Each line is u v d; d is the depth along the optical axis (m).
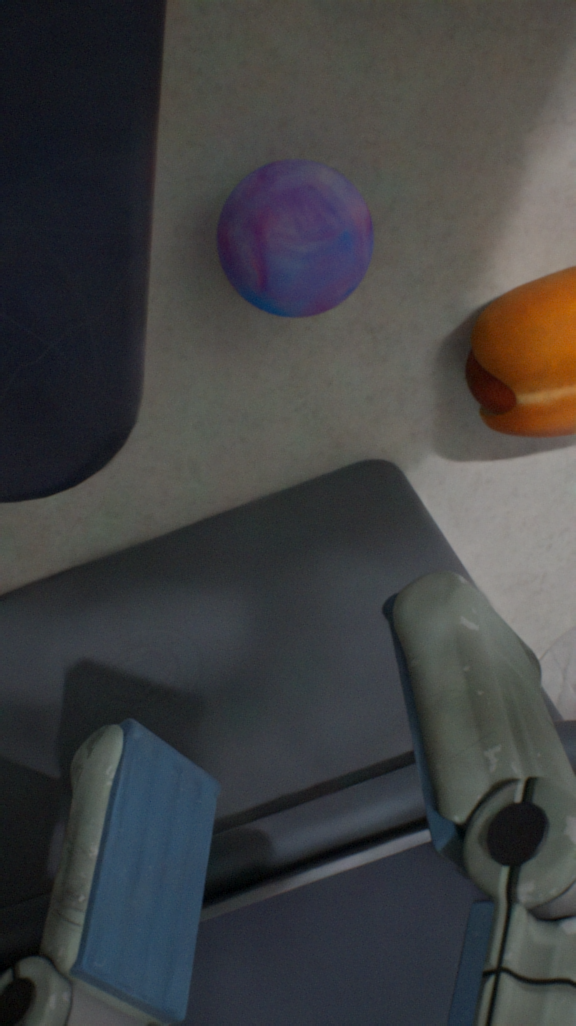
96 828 0.183
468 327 0.333
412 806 0.244
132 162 0.174
